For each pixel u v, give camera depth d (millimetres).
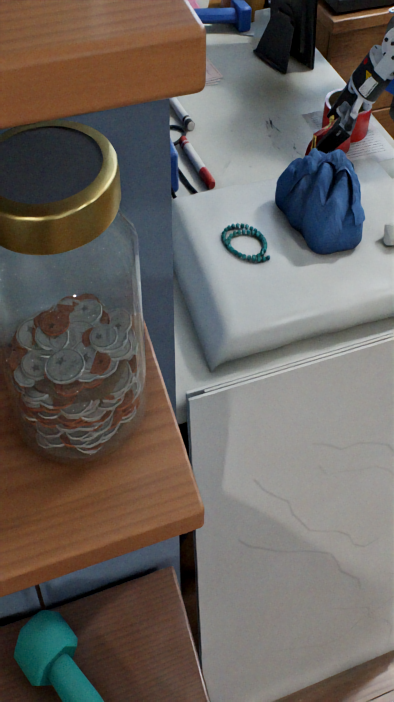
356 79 1075
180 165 1201
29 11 201
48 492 404
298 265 944
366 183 1070
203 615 1107
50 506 398
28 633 647
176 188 1129
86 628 702
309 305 906
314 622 1243
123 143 428
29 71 187
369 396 960
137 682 669
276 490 1000
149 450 423
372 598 1269
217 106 1330
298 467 989
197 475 924
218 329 887
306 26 1379
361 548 1164
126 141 428
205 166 1176
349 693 1363
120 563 739
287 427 935
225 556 1043
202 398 852
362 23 1584
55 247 315
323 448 986
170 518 394
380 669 1393
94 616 710
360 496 1082
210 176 1150
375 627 1335
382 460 1051
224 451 917
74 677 633
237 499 980
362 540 1152
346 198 940
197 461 909
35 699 658
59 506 398
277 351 921
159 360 562
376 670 1391
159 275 505
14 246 316
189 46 198
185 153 1214
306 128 1281
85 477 411
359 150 1234
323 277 931
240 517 1005
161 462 418
